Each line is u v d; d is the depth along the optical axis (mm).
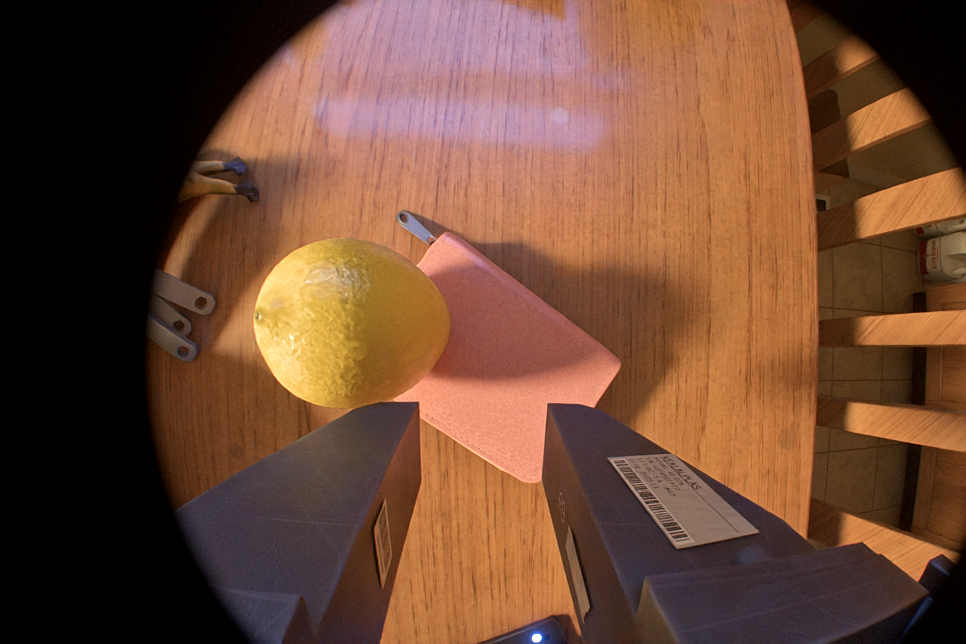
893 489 1189
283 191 181
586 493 66
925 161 938
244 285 179
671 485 71
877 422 272
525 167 204
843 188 1124
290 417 185
